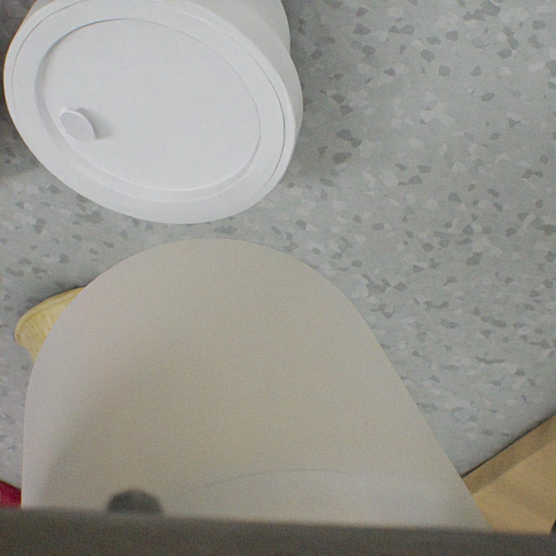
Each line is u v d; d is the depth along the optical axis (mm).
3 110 332
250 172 274
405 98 306
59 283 375
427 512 123
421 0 286
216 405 130
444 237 335
